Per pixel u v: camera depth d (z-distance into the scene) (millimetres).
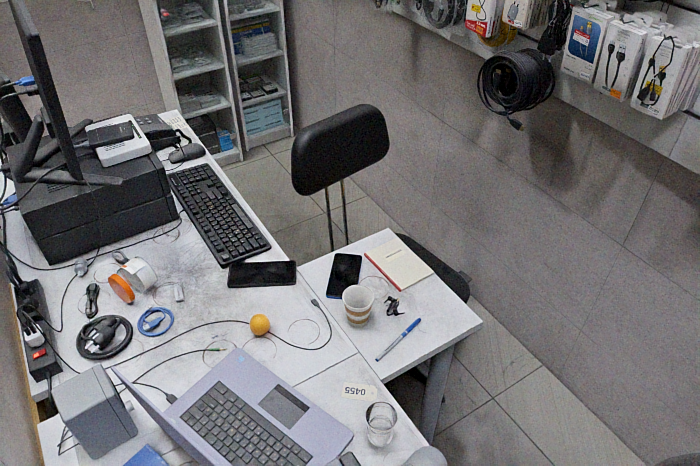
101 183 1238
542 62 1352
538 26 1302
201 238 1367
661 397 1510
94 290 1211
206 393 1019
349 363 1085
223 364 1065
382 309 1191
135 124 1396
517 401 1835
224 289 1236
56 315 1177
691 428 1453
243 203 1474
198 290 1234
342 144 1536
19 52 2354
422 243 2393
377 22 2065
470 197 1962
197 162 1623
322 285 1246
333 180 1589
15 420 916
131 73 2689
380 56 2135
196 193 1474
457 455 1693
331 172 1559
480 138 1793
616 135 1334
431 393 1371
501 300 2027
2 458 781
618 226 1431
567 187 1539
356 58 2302
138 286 1221
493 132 1727
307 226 2524
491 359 1965
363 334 1140
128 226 1342
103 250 1334
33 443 962
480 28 1407
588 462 1670
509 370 1929
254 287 1241
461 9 1508
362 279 1260
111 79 2652
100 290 1234
